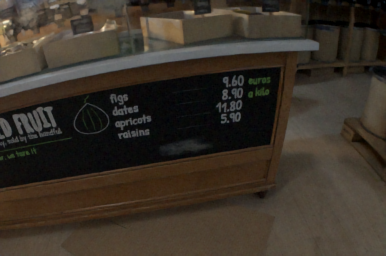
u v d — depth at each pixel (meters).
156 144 1.040
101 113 0.946
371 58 2.302
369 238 0.906
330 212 1.091
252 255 1.020
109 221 1.354
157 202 1.228
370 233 0.924
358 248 0.892
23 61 0.808
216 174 1.151
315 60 2.440
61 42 0.780
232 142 1.046
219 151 1.072
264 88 0.894
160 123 0.981
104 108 0.934
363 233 0.938
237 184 1.188
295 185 1.291
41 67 0.846
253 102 0.931
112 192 1.191
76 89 0.870
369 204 1.049
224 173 1.149
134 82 0.868
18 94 0.867
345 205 1.094
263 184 1.190
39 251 1.265
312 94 2.125
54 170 1.100
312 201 1.175
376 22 2.222
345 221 1.023
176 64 0.827
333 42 2.196
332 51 2.262
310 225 1.068
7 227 1.285
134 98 0.914
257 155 1.077
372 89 1.193
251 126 0.999
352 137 1.424
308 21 2.226
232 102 0.931
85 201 1.221
